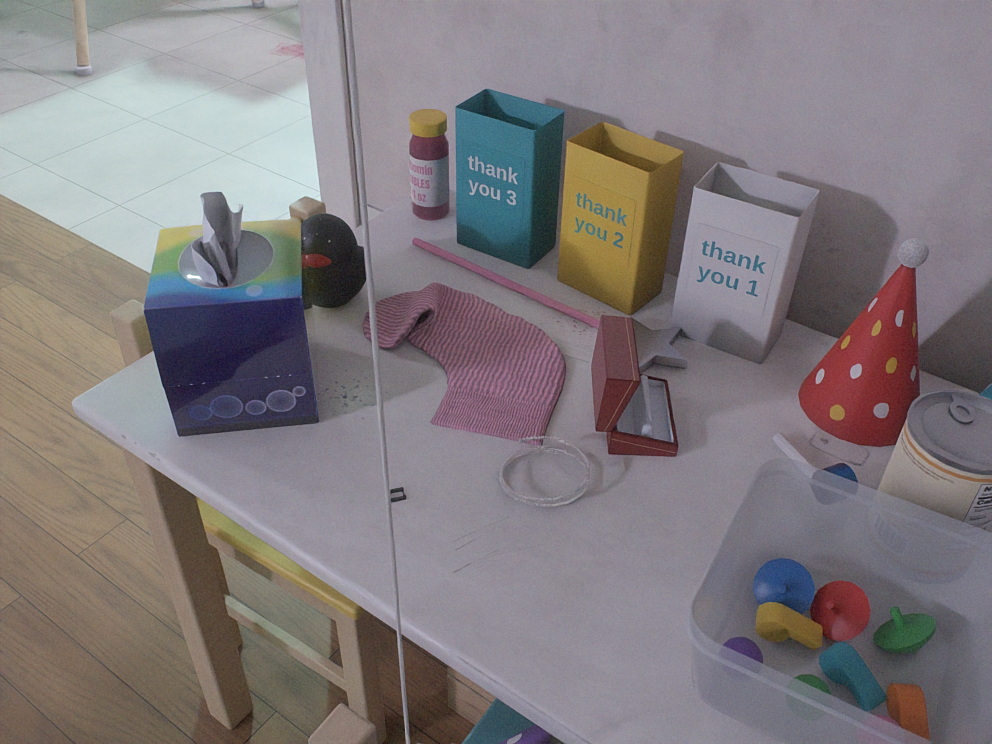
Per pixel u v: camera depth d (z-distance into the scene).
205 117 2.343
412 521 0.684
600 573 0.651
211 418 0.737
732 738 0.559
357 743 0.531
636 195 0.809
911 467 0.611
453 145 1.076
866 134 0.787
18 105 2.378
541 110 0.895
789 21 0.777
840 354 0.751
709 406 0.788
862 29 0.746
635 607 0.630
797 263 0.802
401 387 0.799
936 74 0.730
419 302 0.828
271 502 0.696
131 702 1.114
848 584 0.614
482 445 0.747
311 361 0.729
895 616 0.596
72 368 1.585
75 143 2.222
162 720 1.097
